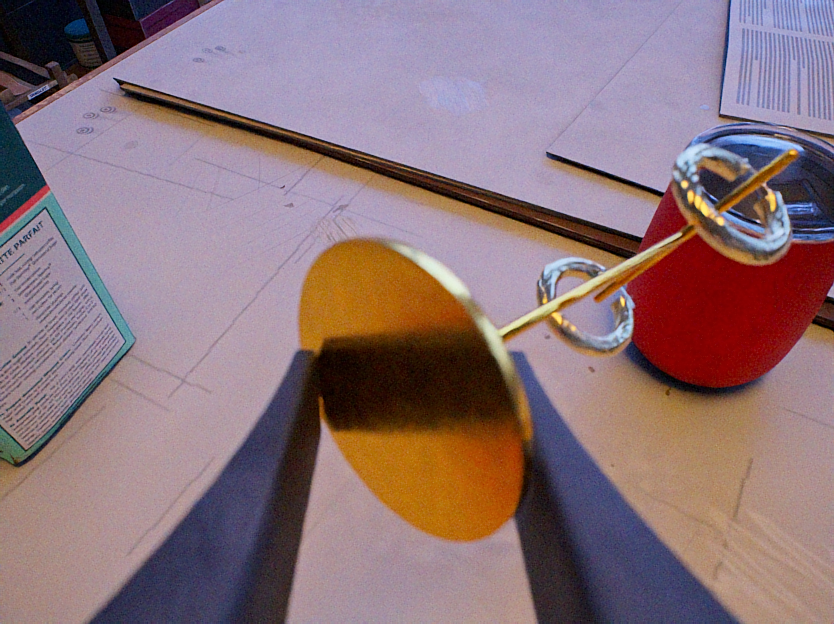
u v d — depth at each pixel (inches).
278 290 15.18
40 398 11.92
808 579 10.43
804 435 12.22
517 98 19.72
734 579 10.47
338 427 4.24
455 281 3.00
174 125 20.13
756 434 12.27
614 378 13.24
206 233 16.62
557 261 6.30
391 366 3.52
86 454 12.37
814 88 19.03
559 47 21.89
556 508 2.73
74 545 11.15
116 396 13.26
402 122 18.98
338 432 4.26
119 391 13.35
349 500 11.61
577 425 12.52
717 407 12.70
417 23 23.40
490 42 22.25
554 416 3.34
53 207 11.07
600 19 23.29
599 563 2.38
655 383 13.13
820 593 10.27
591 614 2.22
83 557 11.01
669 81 20.04
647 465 11.91
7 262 10.44
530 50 21.79
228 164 18.63
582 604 2.30
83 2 55.93
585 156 17.29
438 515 3.69
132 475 12.04
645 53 21.33
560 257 15.67
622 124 18.37
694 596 2.24
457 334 3.01
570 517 2.63
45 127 20.32
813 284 10.23
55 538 11.24
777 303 10.44
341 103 19.79
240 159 18.78
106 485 11.92
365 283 3.43
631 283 12.80
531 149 17.89
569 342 5.89
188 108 20.23
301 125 19.02
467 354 3.00
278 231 16.59
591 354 5.94
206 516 2.60
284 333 14.29
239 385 13.37
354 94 20.13
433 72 20.93
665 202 11.29
